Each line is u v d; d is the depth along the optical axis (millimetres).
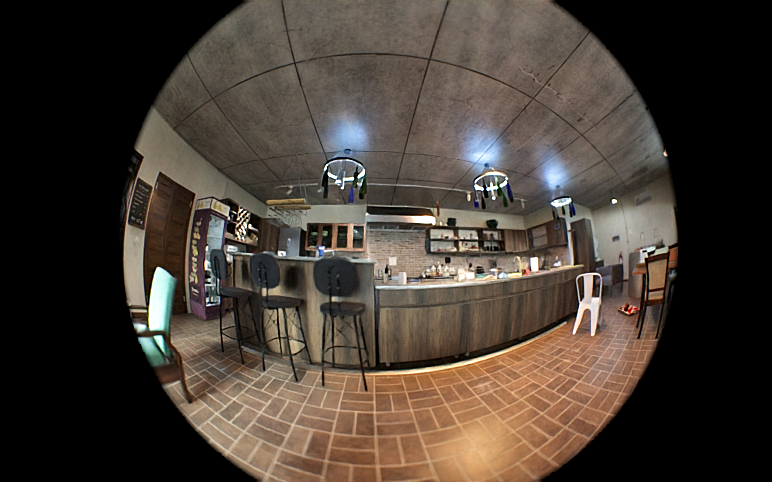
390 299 1693
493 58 898
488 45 769
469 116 1773
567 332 1507
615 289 2075
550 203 4168
